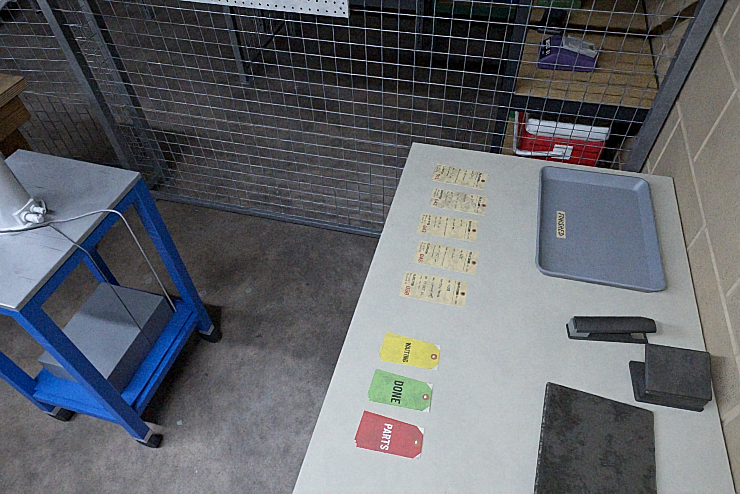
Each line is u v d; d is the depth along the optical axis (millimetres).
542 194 1268
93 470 1576
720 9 1228
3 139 1647
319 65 3184
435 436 877
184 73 3150
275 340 1865
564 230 1188
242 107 2890
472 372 955
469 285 1091
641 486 806
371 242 2178
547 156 1639
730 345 906
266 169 2520
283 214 2194
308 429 1642
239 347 1849
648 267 1110
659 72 1595
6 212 1122
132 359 1521
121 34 3507
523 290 1079
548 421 877
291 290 2016
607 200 1252
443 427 887
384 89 2983
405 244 1174
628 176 1268
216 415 1681
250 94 2978
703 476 827
